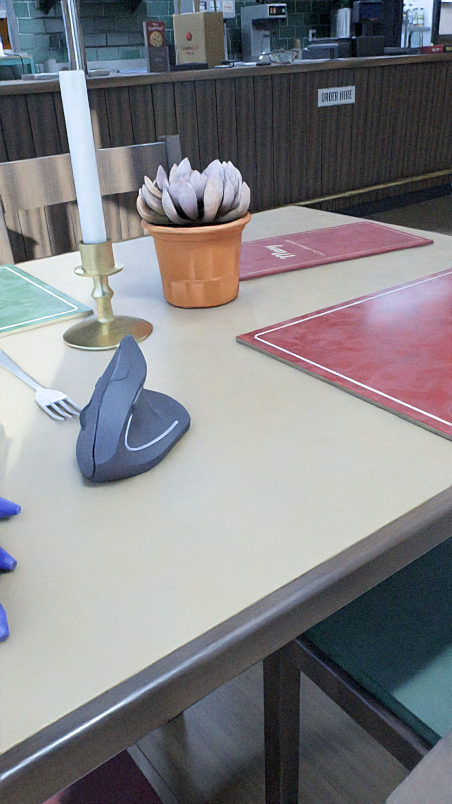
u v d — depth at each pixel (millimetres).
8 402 563
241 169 3646
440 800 140
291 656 732
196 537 393
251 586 355
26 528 409
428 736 593
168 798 1020
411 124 4344
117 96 3089
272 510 413
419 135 4425
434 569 763
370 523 397
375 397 528
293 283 812
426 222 4197
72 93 582
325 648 686
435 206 4591
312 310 725
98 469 432
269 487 435
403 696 617
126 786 553
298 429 499
